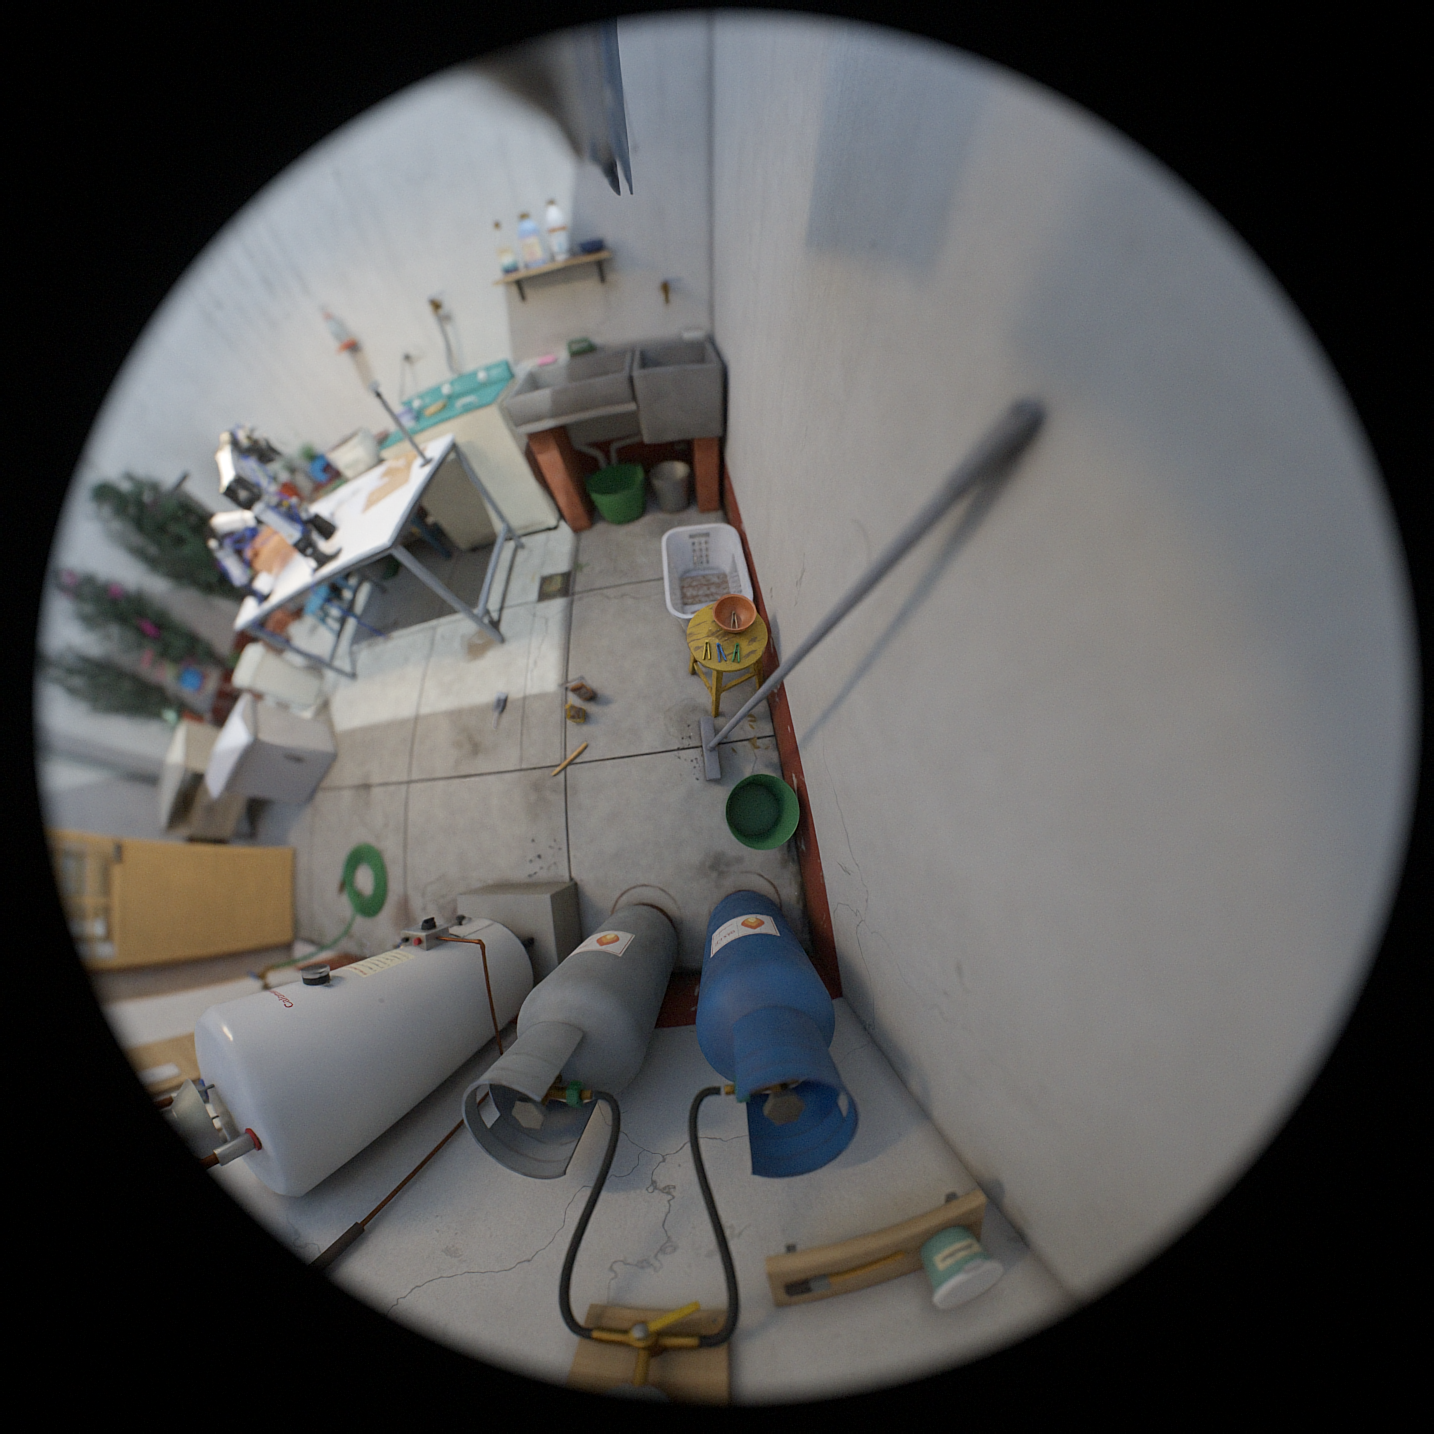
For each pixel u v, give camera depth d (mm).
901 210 122
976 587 255
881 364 276
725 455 1498
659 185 463
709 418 1212
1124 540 116
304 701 1276
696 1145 248
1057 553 167
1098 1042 109
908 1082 375
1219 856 69
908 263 162
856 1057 502
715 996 490
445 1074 354
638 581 1622
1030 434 153
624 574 1638
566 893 1032
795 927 1091
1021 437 155
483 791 1239
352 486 923
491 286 683
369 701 1373
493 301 749
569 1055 350
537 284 750
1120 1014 102
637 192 477
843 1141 239
